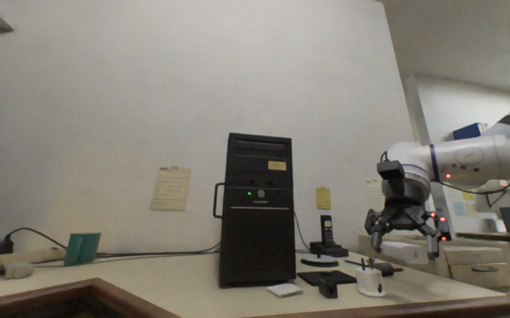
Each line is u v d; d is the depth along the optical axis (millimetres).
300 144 1111
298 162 1077
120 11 1118
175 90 1050
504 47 2069
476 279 633
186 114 1024
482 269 625
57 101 914
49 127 876
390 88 1386
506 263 678
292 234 473
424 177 439
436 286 449
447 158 442
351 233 1023
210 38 1192
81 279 466
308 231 981
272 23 1332
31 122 867
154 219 858
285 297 376
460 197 2042
